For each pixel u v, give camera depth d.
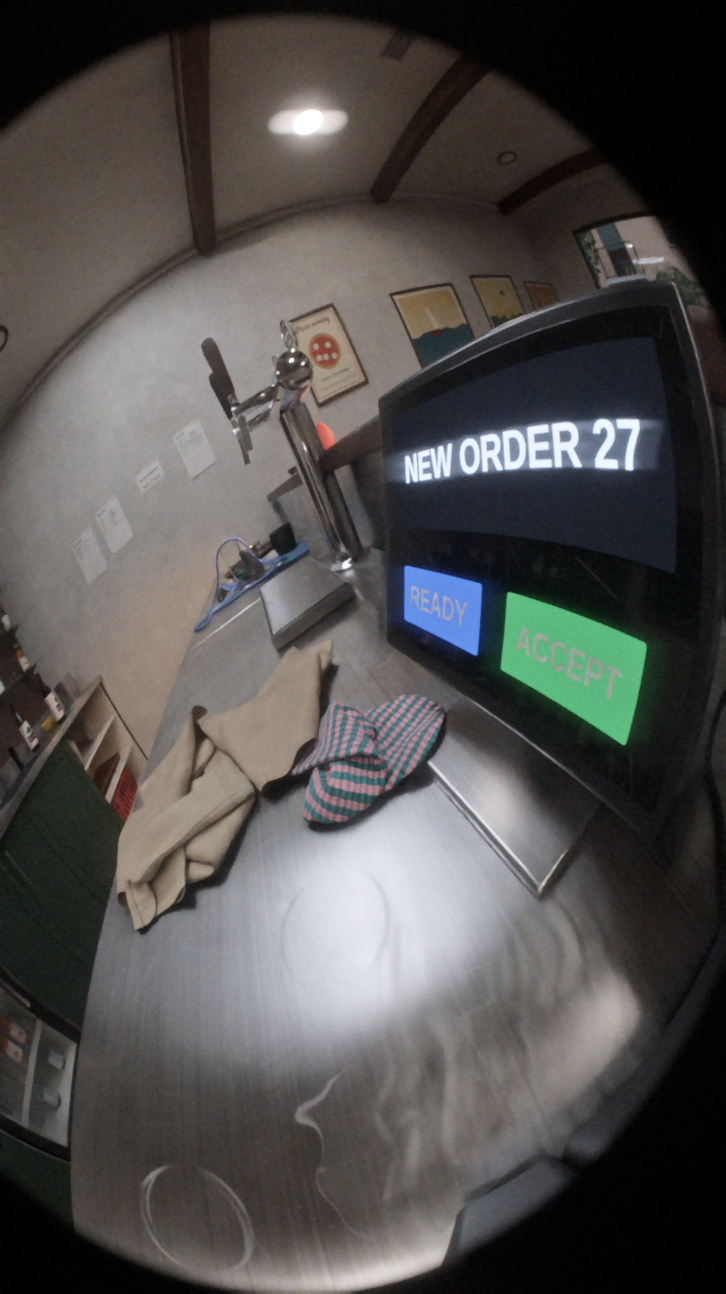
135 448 1.854
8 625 1.800
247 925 0.212
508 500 0.123
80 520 1.906
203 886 0.262
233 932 0.211
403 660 0.361
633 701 0.067
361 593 0.574
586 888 0.098
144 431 1.832
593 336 0.050
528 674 0.125
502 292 1.748
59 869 1.156
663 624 0.052
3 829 0.901
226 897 0.242
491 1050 0.075
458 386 0.137
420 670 0.331
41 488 1.763
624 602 0.070
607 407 0.057
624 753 0.071
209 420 1.896
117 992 0.192
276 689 0.448
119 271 1.216
